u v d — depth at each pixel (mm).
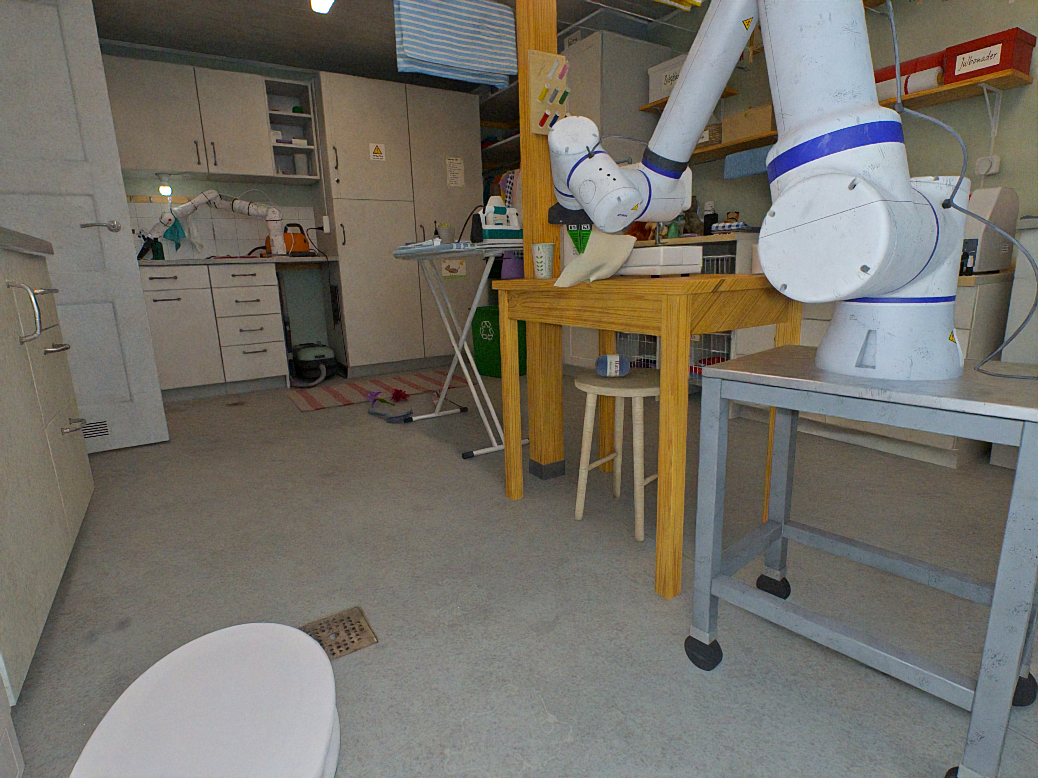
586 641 1143
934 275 766
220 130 3539
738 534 1568
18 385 1149
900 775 820
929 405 697
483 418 2396
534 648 1127
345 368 4548
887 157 641
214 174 3610
